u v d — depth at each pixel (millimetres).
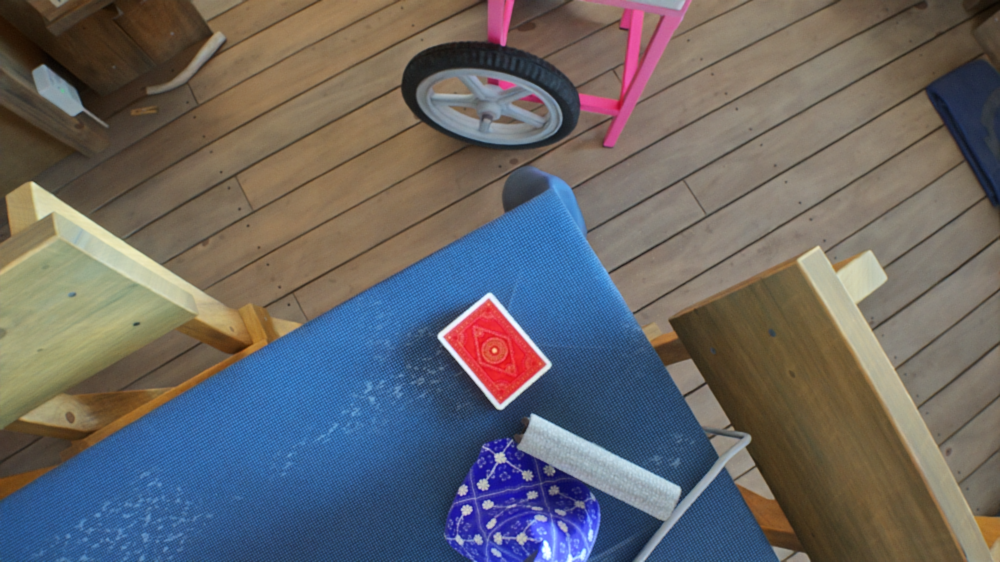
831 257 1344
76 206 1352
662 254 1342
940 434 1280
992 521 469
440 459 520
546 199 554
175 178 1363
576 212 720
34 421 721
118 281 534
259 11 1435
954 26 1467
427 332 536
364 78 1405
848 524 531
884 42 1438
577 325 537
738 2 1449
